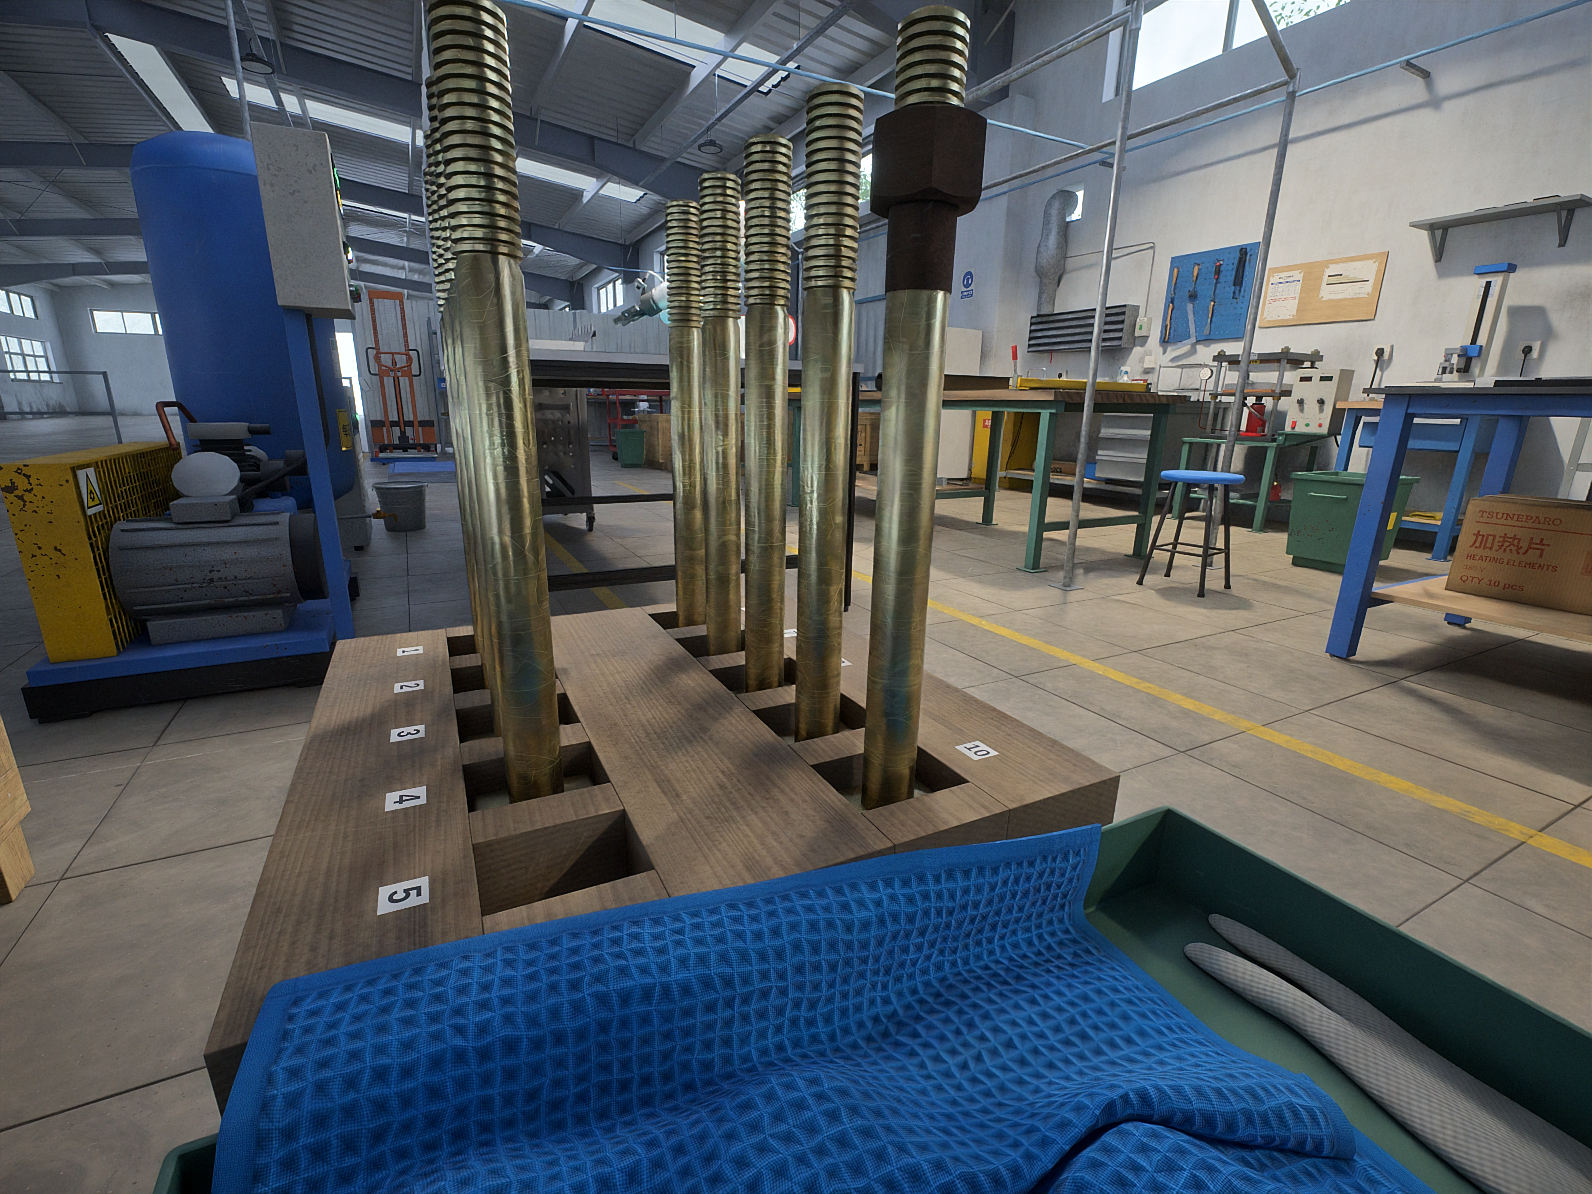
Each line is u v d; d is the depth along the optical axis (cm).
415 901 34.2
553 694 44.5
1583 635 172.8
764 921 33.2
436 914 33.4
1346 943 36.0
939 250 36.8
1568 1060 28.8
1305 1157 28.3
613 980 29.6
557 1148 26.0
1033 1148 25.3
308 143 151.8
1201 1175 23.6
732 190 60.0
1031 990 35.6
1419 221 390.5
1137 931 41.5
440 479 648.1
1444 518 364.9
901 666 43.1
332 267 159.1
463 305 37.1
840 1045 32.9
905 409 39.0
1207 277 516.5
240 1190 22.8
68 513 156.1
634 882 35.9
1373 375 431.1
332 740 50.1
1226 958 38.2
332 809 41.7
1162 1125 27.7
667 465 773.0
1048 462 314.7
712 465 65.8
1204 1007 36.2
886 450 40.3
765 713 57.0
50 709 160.8
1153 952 39.9
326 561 178.6
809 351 46.9
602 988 29.3
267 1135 23.7
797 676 53.8
